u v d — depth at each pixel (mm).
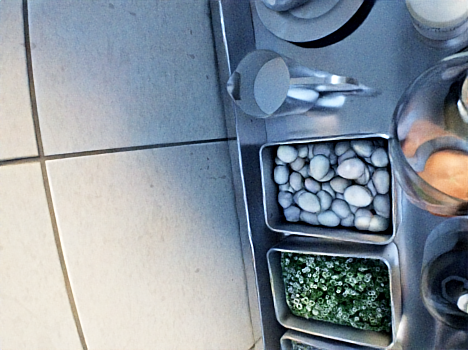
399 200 284
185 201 309
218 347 340
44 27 201
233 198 376
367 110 312
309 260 345
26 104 192
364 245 312
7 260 178
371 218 299
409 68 278
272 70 320
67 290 210
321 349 367
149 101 278
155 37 286
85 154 228
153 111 281
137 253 260
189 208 314
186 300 304
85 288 220
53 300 200
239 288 378
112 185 244
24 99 191
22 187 189
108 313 234
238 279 377
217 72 361
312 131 357
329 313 341
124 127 255
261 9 354
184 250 305
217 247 347
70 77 218
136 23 268
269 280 389
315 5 324
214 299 339
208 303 330
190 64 324
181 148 308
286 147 324
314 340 349
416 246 299
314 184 333
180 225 302
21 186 189
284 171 352
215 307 339
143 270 264
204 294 326
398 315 293
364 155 289
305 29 325
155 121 283
